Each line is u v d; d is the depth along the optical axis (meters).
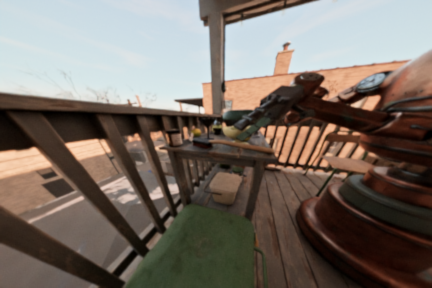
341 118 0.287
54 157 0.247
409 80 0.318
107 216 0.361
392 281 0.399
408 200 0.385
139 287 0.269
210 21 1.002
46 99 0.212
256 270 0.542
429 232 0.361
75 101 0.247
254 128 0.288
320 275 0.508
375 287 0.428
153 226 0.615
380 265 0.434
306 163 1.376
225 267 0.303
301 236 0.676
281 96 0.233
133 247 0.474
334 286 0.475
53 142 0.243
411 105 0.312
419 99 0.289
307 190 1.105
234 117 0.824
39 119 0.223
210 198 0.763
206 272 0.293
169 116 0.615
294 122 0.710
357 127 0.284
